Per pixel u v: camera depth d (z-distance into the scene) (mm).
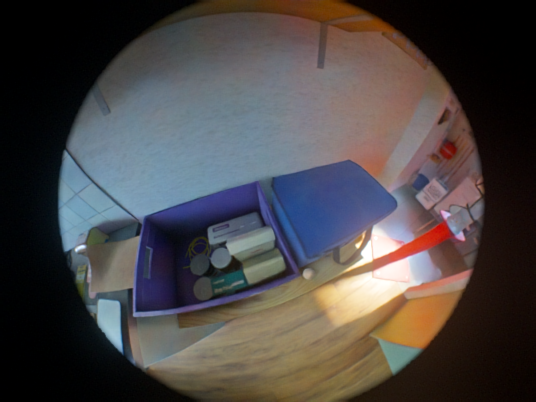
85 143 161
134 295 222
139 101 191
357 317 803
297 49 223
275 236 405
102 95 124
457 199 898
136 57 117
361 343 654
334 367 564
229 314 382
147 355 181
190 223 507
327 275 459
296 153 505
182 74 196
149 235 377
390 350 440
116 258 325
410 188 1714
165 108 234
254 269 291
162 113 239
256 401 400
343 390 400
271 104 329
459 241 899
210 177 448
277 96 315
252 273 293
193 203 431
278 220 408
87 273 256
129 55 104
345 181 337
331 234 251
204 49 173
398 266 1006
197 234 575
